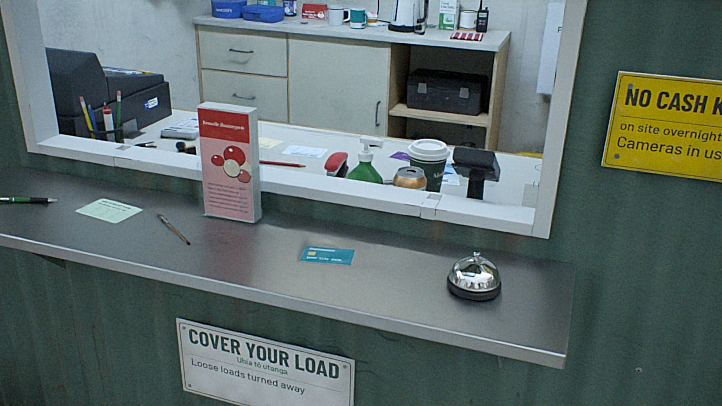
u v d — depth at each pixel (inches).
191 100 149.87
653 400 47.41
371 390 55.52
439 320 38.17
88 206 50.66
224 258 44.03
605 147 40.91
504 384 50.34
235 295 41.40
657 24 37.71
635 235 43.16
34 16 54.03
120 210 50.17
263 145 69.36
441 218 46.64
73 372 66.81
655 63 38.47
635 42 38.89
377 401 55.36
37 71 55.22
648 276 43.72
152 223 48.42
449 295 40.62
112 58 122.85
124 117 70.08
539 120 145.59
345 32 134.56
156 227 47.86
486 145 135.01
